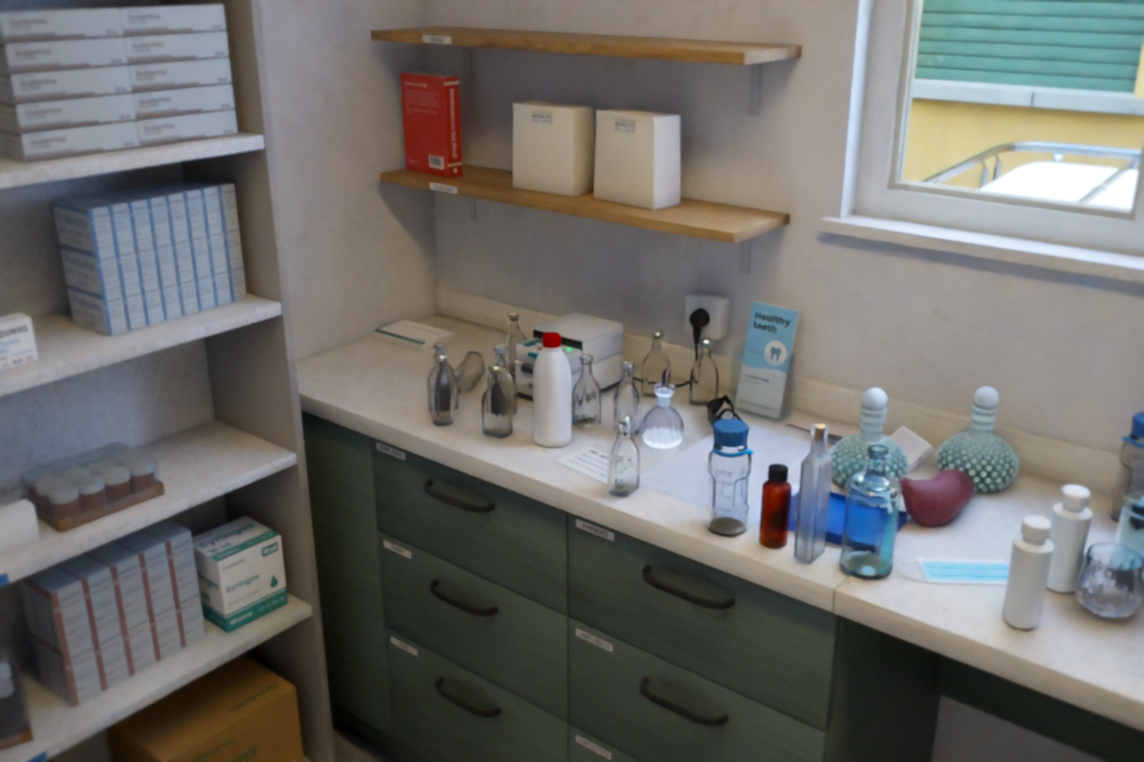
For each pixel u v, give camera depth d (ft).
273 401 6.879
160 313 6.168
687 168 7.066
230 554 6.876
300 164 7.554
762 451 6.428
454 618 7.044
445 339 8.229
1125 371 5.729
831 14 6.176
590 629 6.260
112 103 5.589
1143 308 5.587
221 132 6.092
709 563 5.470
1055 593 5.002
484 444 6.528
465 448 6.475
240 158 6.370
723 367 7.269
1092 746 6.230
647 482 6.051
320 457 7.481
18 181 5.173
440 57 8.148
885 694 6.018
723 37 6.640
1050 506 5.791
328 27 7.479
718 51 5.955
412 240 8.542
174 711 7.184
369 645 7.765
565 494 5.979
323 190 7.758
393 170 8.027
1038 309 5.920
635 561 5.881
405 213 8.420
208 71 5.947
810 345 6.867
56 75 5.347
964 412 6.352
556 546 6.241
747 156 6.768
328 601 7.942
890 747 6.324
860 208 6.591
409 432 6.697
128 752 7.049
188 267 6.245
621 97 7.232
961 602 4.933
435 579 7.025
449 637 7.137
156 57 5.708
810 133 6.461
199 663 6.690
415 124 7.850
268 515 7.308
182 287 6.243
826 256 6.623
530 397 7.132
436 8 8.035
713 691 5.793
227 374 7.129
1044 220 5.943
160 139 5.830
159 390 7.008
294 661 7.646
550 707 6.687
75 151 5.504
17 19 5.153
